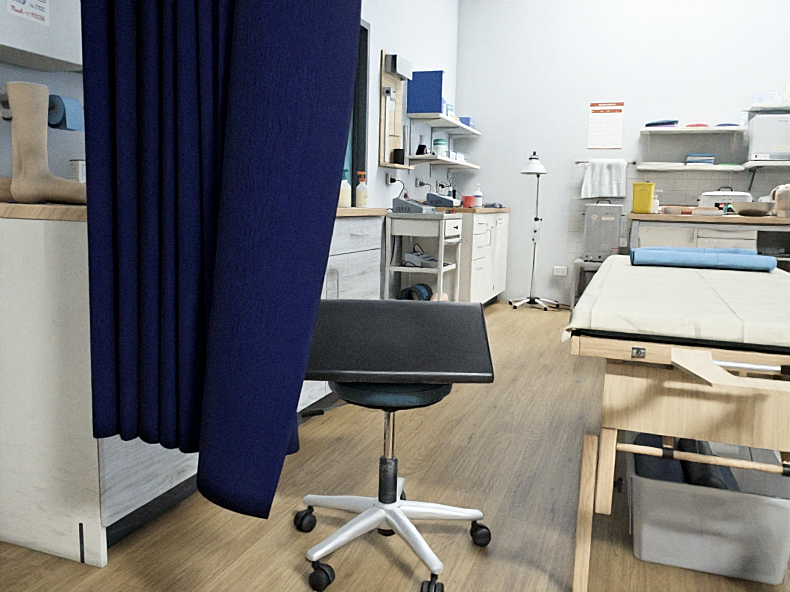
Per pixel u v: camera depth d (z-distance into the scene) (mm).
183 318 1227
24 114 1654
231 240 1114
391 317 1619
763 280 2201
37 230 1583
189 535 1818
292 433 1290
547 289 6355
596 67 5957
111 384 1333
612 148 5991
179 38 1155
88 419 1601
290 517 1936
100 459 1606
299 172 1115
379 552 1756
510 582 1632
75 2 1870
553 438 2653
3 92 1801
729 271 2482
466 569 1685
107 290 1304
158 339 1285
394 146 4904
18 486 1715
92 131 1247
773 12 5434
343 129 1165
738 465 1434
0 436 1715
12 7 1686
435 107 5036
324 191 1146
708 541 1795
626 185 5986
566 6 5982
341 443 2538
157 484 1794
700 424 1447
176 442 1290
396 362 1511
